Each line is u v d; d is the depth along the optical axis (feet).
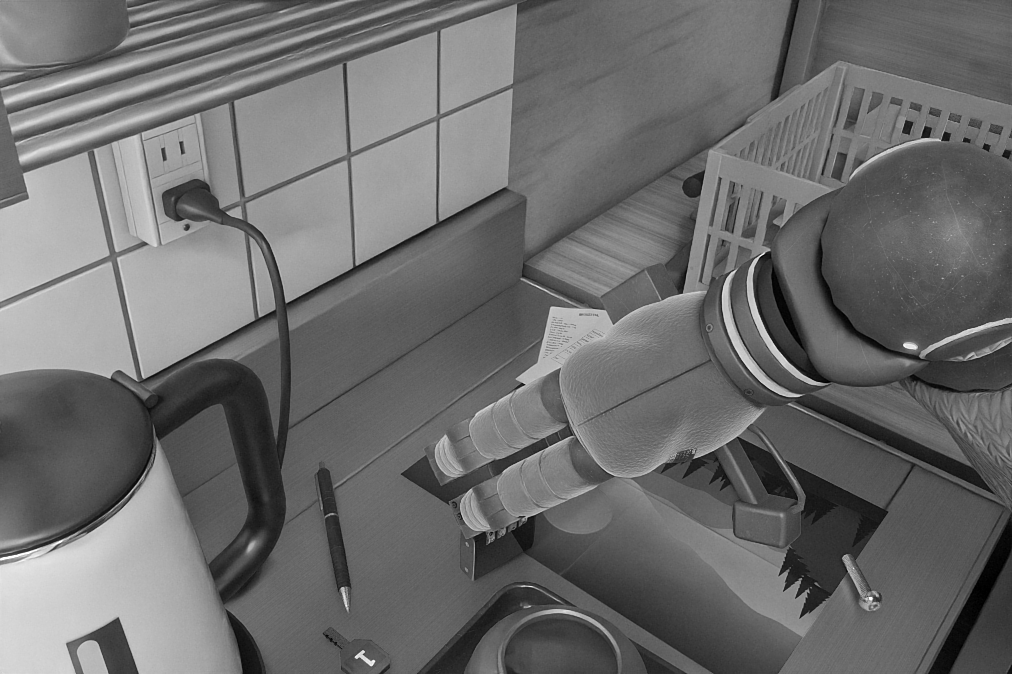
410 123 2.560
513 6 2.703
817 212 1.245
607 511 2.355
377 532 2.269
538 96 3.014
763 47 4.205
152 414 1.563
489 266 2.997
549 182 3.267
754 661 2.028
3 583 1.293
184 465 2.297
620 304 1.471
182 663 1.553
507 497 1.502
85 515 1.317
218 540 2.228
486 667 1.733
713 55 3.855
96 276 1.988
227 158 2.130
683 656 2.032
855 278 1.115
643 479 2.450
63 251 1.906
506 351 2.858
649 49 3.438
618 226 3.490
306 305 2.481
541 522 2.316
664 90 3.649
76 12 1.240
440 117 2.662
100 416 1.455
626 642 1.795
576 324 2.982
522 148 3.059
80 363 2.042
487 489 1.526
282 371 1.947
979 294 1.056
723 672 2.003
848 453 2.566
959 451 2.592
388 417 2.598
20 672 1.368
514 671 1.925
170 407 1.582
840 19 4.181
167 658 1.518
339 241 2.526
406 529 2.281
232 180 2.166
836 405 2.723
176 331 2.214
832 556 2.271
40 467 1.358
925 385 1.452
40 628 1.343
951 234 1.046
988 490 2.541
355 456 2.471
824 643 2.074
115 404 1.483
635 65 3.406
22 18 1.207
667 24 3.467
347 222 2.520
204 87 1.245
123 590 1.405
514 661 1.926
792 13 4.304
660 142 3.795
